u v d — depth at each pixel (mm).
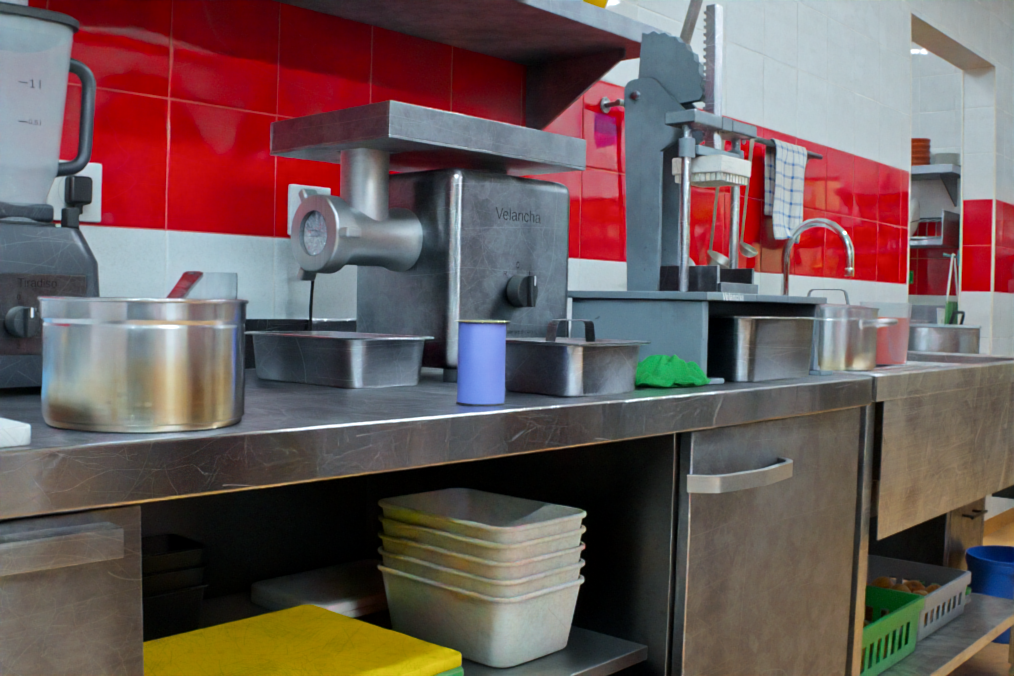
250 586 1701
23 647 765
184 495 841
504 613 1339
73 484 771
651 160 1795
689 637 1441
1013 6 4544
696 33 2615
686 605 1431
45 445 766
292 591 1613
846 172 3273
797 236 2860
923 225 5640
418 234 1490
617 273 2414
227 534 1665
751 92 2823
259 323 1694
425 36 1929
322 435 941
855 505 1821
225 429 894
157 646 1267
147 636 1393
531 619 1372
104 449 788
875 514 2706
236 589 1681
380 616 1578
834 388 1689
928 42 4030
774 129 2923
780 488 1611
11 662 758
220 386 892
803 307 1834
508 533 1333
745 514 1536
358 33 1836
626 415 1273
